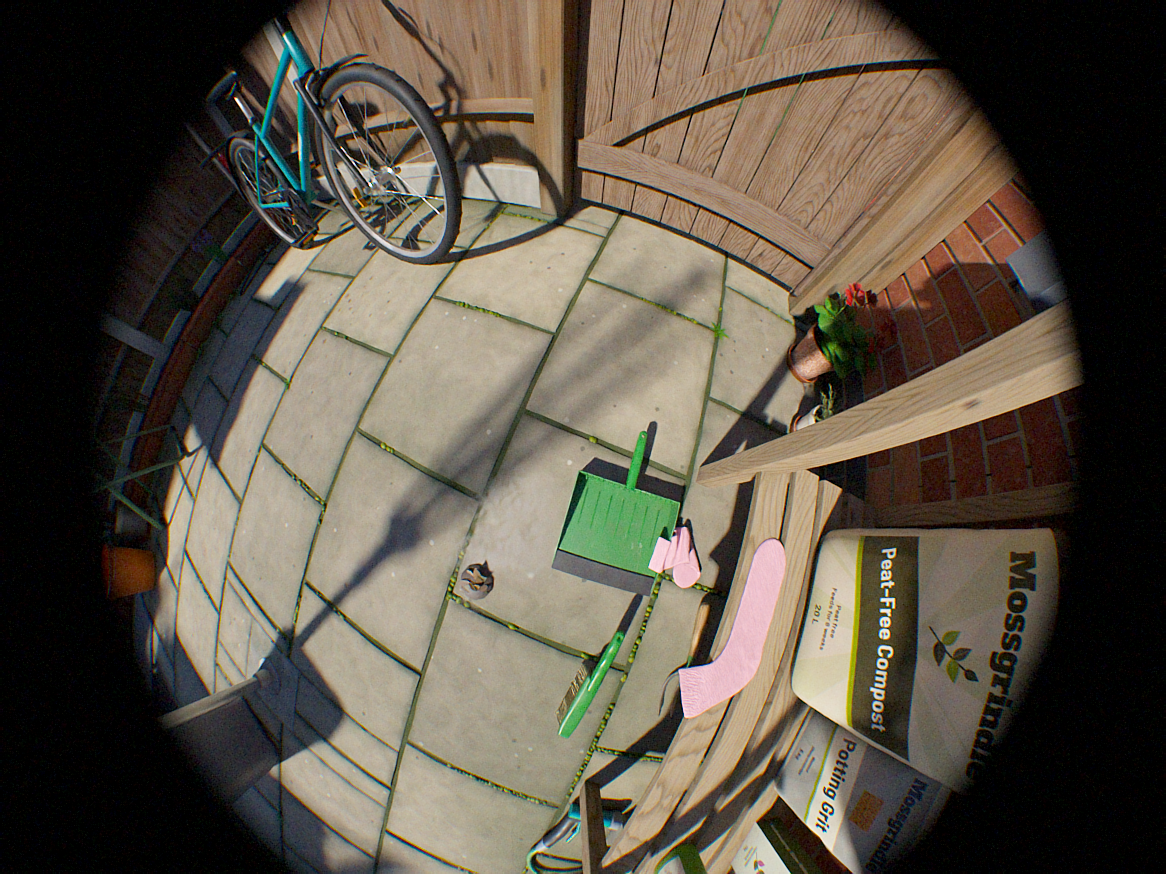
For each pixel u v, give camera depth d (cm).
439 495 56.6
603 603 53.0
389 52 30.5
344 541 51.6
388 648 46.1
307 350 64.3
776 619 32.3
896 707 11.9
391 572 51.1
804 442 28.7
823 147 34.1
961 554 12.3
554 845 32.9
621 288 74.8
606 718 45.7
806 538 35.9
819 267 60.1
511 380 64.8
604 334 69.7
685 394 66.8
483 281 73.0
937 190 19.9
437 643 47.9
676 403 65.9
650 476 60.8
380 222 81.7
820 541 35.2
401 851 25.4
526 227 80.4
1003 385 5.9
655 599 54.1
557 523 57.0
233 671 32.7
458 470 58.5
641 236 82.2
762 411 67.3
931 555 16.0
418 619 49.0
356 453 57.4
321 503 53.5
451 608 50.4
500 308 70.5
